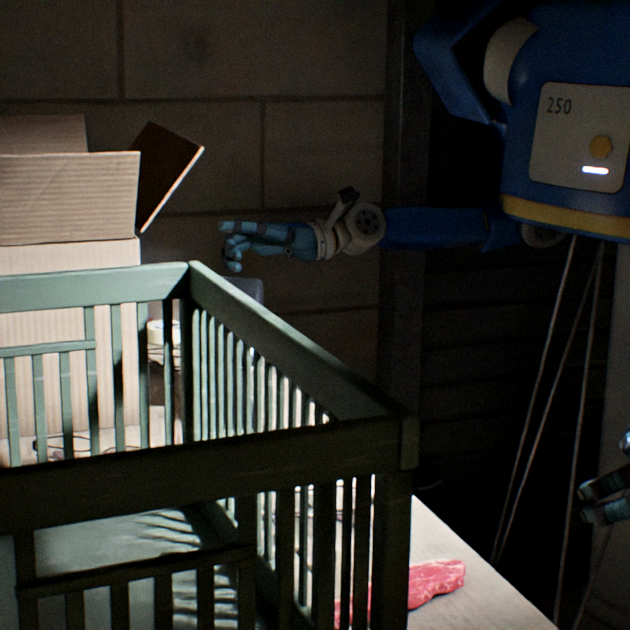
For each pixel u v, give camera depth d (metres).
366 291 2.084
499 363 2.166
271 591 0.781
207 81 1.869
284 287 2.019
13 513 0.489
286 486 0.543
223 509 0.877
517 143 1.519
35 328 1.090
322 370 0.655
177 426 1.151
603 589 1.745
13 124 1.365
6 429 1.106
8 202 1.021
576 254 2.169
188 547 0.872
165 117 1.859
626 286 1.623
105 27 1.786
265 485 0.538
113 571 0.521
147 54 1.821
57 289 0.865
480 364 2.150
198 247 1.938
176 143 1.192
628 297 1.622
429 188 2.020
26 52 1.751
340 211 1.653
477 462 2.207
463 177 2.032
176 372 1.326
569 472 2.308
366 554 0.579
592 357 2.247
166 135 1.250
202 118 1.883
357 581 0.581
